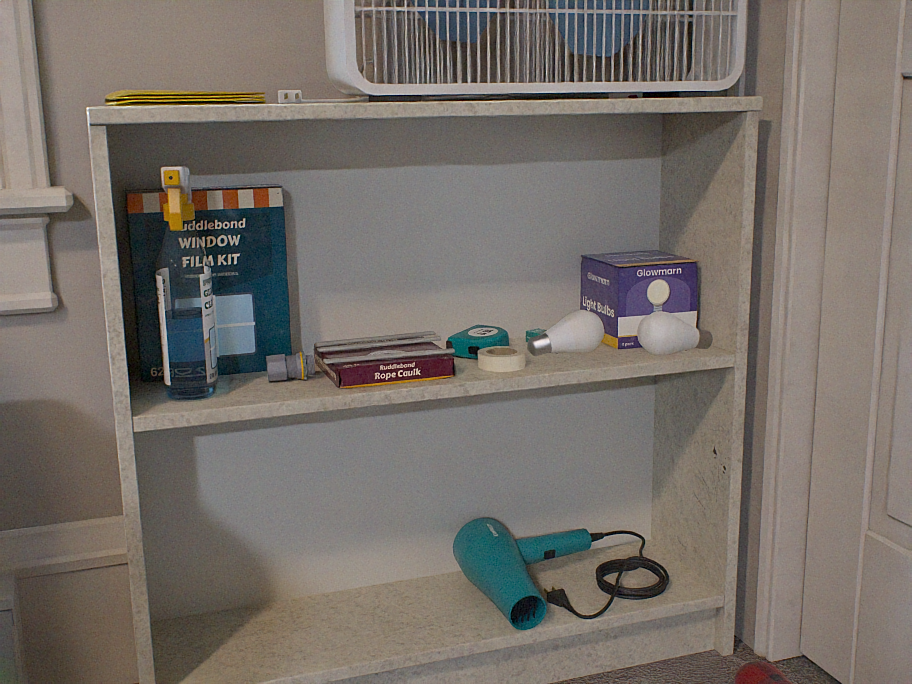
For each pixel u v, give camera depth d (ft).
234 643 4.501
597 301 4.861
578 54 4.514
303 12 4.480
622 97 5.046
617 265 4.659
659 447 5.330
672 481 5.236
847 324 4.381
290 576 4.882
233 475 4.692
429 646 4.450
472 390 4.232
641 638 4.845
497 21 4.033
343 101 4.460
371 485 4.921
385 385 4.187
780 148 4.439
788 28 4.323
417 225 4.732
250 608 4.812
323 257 4.621
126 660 4.752
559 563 5.229
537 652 4.673
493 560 4.753
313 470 4.812
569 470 5.256
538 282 4.987
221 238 4.260
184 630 4.620
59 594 4.590
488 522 5.000
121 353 3.744
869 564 4.386
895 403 4.210
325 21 4.129
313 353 4.565
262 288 4.358
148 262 4.188
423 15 4.079
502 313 4.959
